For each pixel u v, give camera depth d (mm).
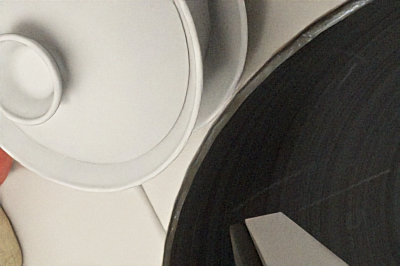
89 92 246
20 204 392
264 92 199
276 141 245
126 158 271
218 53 292
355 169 274
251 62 306
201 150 197
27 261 407
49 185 378
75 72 244
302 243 80
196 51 236
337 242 285
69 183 281
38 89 248
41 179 379
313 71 225
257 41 301
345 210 281
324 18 170
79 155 271
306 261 76
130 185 269
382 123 266
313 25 172
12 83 249
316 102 244
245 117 205
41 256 401
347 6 167
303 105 241
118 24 237
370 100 255
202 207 222
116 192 362
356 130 263
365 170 277
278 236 83
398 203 291
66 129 258
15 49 243
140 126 255
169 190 349
